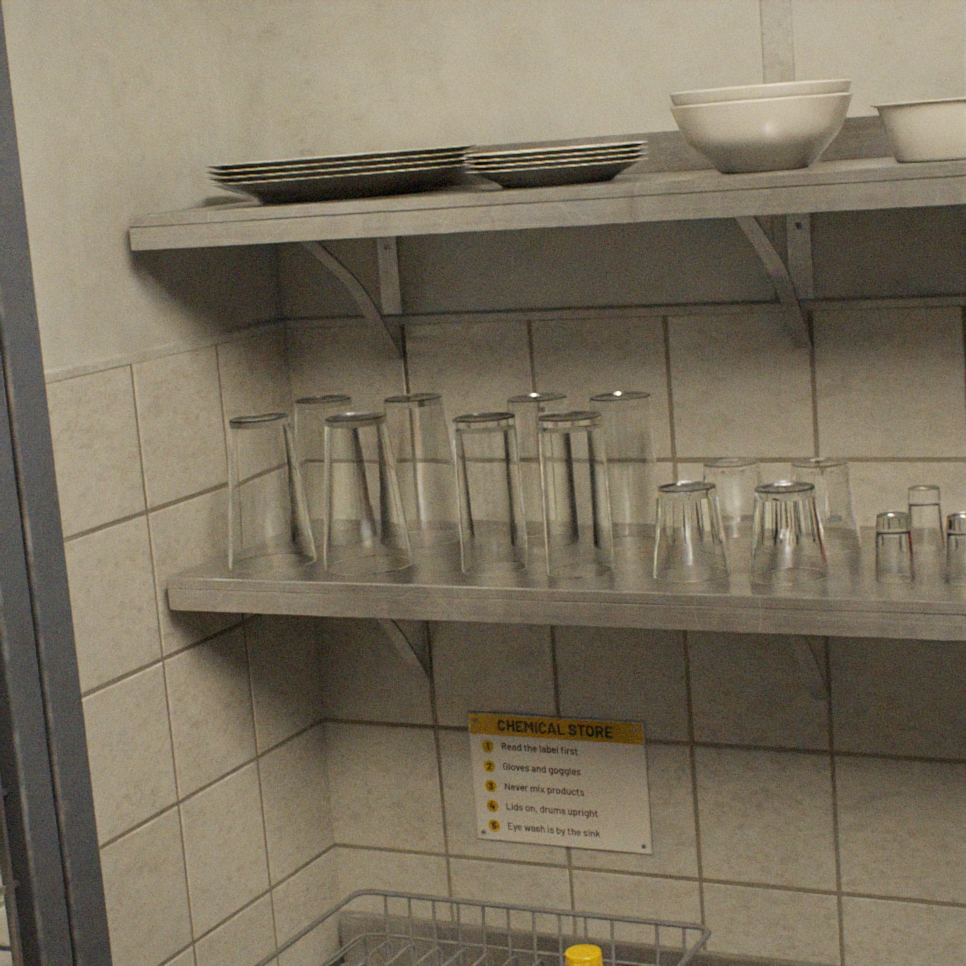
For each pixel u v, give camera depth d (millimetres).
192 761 2077
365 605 1915
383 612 1908
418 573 1935
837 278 1964
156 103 2027
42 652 1050
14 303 1027
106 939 1099
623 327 2064
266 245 2214
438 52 2104
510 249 2110
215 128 2123
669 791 2140
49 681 1054
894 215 1928
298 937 2108
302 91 2183
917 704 2002
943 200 1607
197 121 2093
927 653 1988
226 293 2143
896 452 1964
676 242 2029
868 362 1959
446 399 2169
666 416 2062
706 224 2012
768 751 2083
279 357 2227
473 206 1789
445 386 2167
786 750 2074
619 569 1883
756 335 2003
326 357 2224
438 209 1804
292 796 2255
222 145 2135
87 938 1084
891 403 1957
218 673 2120
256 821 2189
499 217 1779
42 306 1866
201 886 2093
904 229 1926
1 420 1018
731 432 2035
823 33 1925
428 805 2276
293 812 2258
